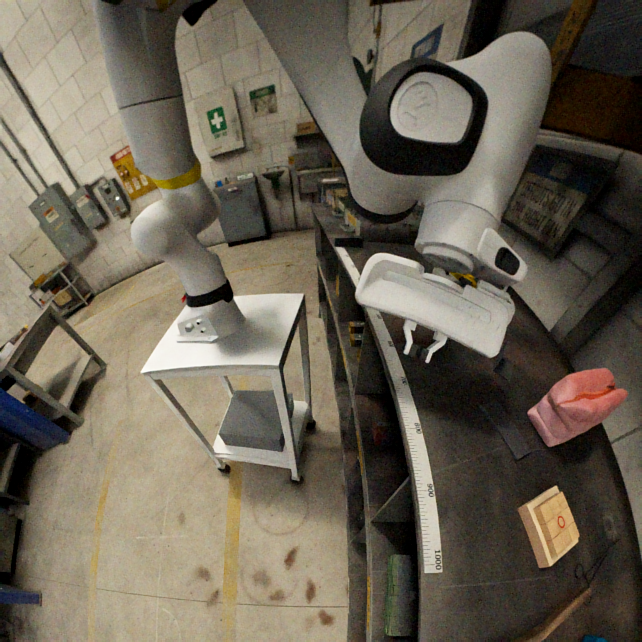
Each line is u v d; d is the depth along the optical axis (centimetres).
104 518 145.9
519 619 23.0
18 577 159.4
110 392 173.6
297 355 142.5
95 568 140.4
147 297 211.5
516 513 25.7
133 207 141.7
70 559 146.8
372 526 64.4
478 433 28.8
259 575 120.1
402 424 31.4
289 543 120.4
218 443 113.2
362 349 54.3
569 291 20.6
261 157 101.9
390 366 33.5
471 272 14.2
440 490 28.8
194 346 57.0
